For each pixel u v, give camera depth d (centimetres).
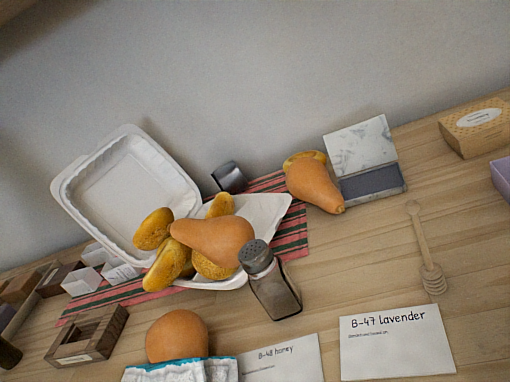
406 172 50.9
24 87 64.3
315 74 59.1
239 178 64.0
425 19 53.3
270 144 67.0
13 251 89.3
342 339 35.0
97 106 65.3
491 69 56.5
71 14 56.7
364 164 53.4
